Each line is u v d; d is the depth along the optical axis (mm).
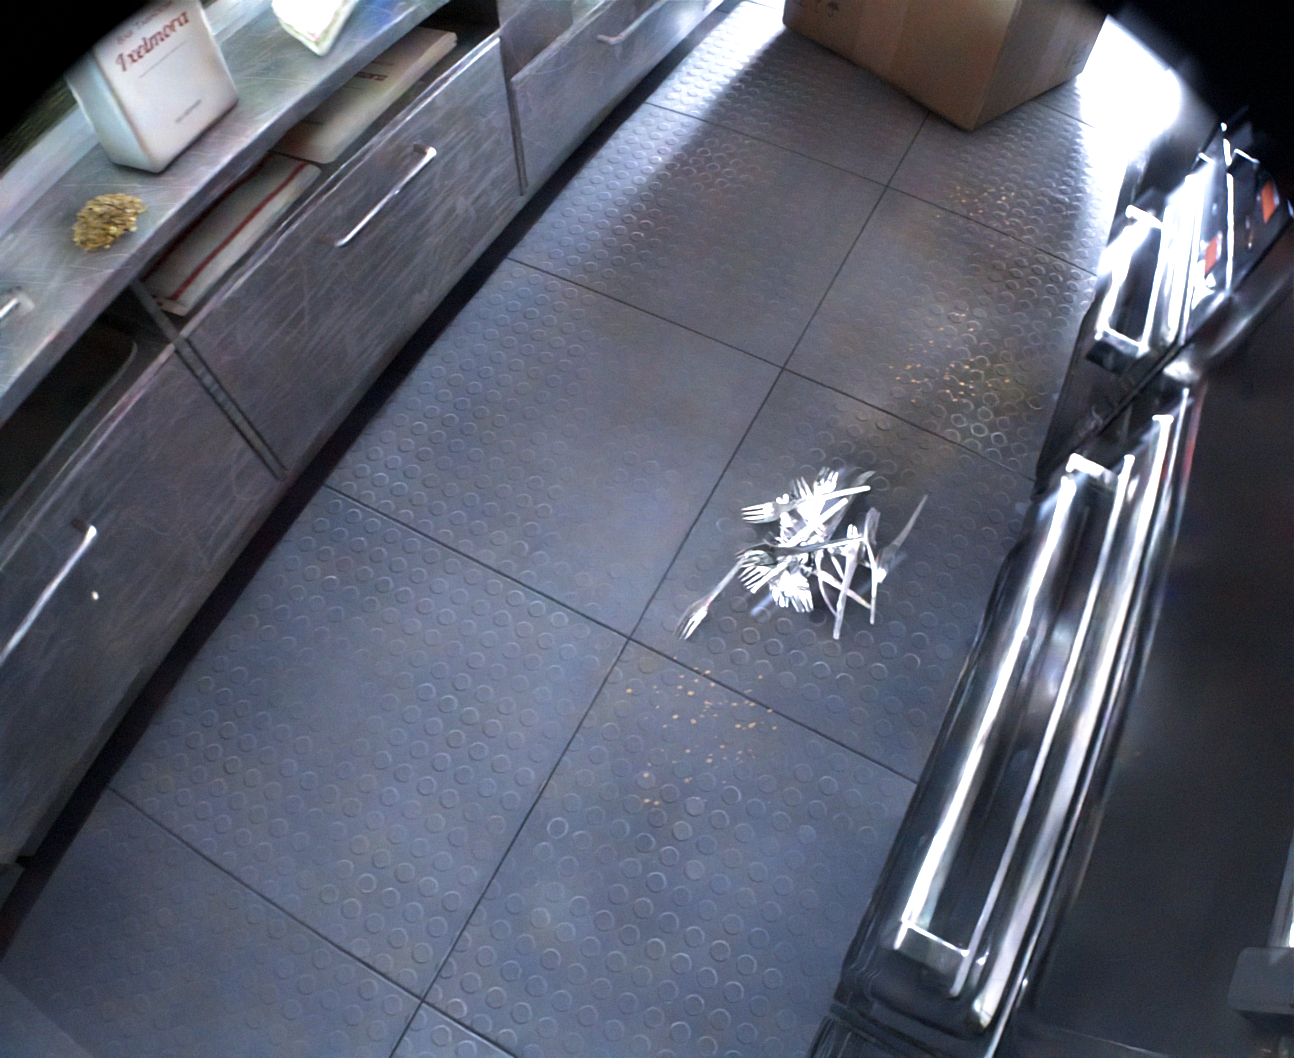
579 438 1007
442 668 897
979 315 1085
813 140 1223
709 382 1038
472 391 1034
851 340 1064
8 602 595
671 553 948
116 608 724
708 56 1314
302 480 988
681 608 922
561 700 883
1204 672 338
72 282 537
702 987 777
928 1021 446
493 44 807
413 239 877
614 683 890
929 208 1166
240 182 694
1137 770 359
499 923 799
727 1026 763
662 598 927
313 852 824
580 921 800
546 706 881
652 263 1116
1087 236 1155
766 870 817
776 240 1134
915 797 689
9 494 564
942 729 711
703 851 824
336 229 752
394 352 1049
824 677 891
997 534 957
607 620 917
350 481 986
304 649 906
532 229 1143
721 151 1210
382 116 739
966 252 1132
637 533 958
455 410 1024
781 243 1132
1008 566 764
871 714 876
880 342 1064
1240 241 497
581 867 819
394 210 818
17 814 704
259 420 794
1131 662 410
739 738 867
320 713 879
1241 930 236
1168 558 424
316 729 872
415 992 775
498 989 776
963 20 1071
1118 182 1213
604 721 874
